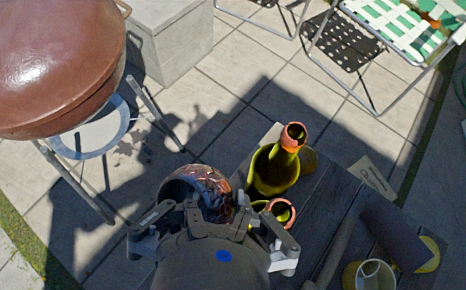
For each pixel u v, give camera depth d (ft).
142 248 0.616
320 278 1.617
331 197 1.992
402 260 1.611
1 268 3.089
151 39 3.657
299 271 1.735
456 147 4.830
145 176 3.944
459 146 4.850
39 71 1.522
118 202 3.730
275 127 2.212
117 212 3.670
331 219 1.917
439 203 4.262
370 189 2.058
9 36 1.446
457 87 5.583
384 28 4.083
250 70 5.081
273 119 4.642
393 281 1.569
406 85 5.389
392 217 1.760
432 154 4.689
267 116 4.662
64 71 1.617
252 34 5.526
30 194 3.606
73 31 1.643
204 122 4.461
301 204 1.946
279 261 0.646
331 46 5.632
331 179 2.058
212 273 0.430
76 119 1.933
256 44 5.404
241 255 0.498
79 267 3.277
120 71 2.154
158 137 4.247
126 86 4.617
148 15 3.530
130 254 0.625
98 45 1.781
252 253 0.529
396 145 4.688
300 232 1.852
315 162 1.906
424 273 1.799
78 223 3.524
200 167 0.951
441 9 4.257
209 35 4.738
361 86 5.217
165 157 4.111
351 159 4.457
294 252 0.653
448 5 4.146
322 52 5.517
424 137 4.842
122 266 3.361
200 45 4.694
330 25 5.949
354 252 1.828
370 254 1.837
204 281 0.412
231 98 4.740
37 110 1.616
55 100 1.656
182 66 4.626
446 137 4.907
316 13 6.081
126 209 3.701
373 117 4.915
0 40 1.426
